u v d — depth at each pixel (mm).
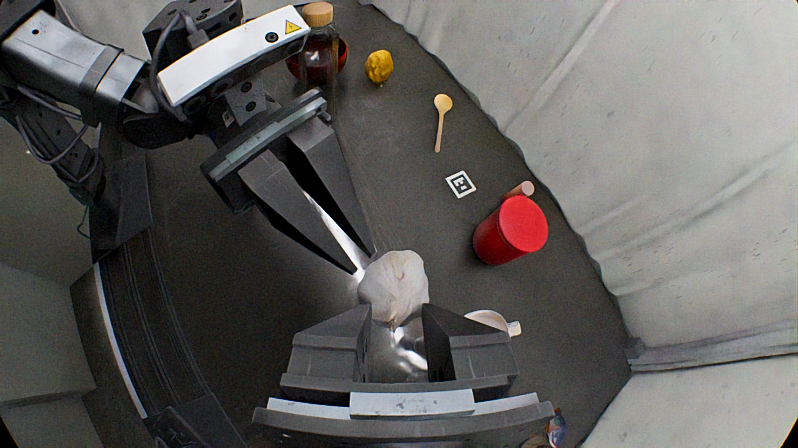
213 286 376
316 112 191
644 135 327
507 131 595
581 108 410
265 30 124
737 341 174
